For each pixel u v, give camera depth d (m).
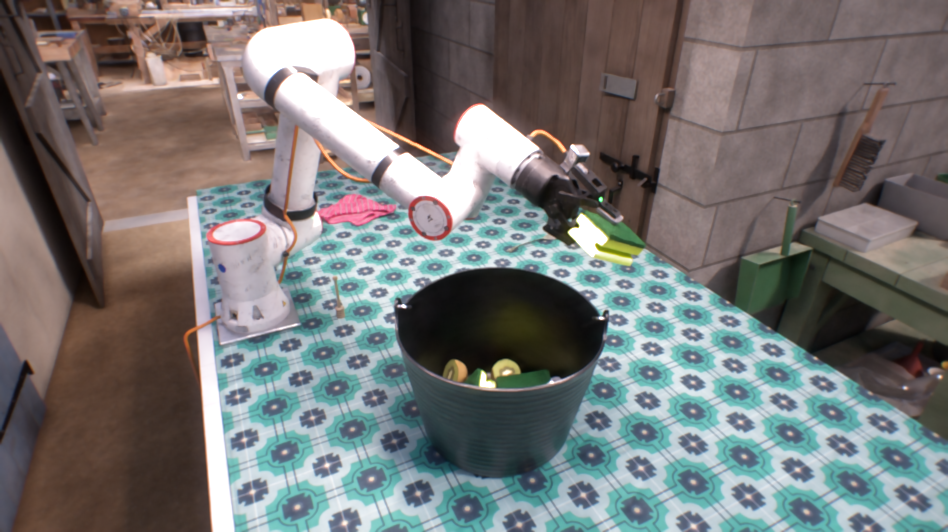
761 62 1.302
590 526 0.805
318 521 0.807
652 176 1.610
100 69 8.000
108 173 4.367
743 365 1.122
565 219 0.860
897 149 1.746
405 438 0.946
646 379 1.082
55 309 2.537
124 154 4.767
